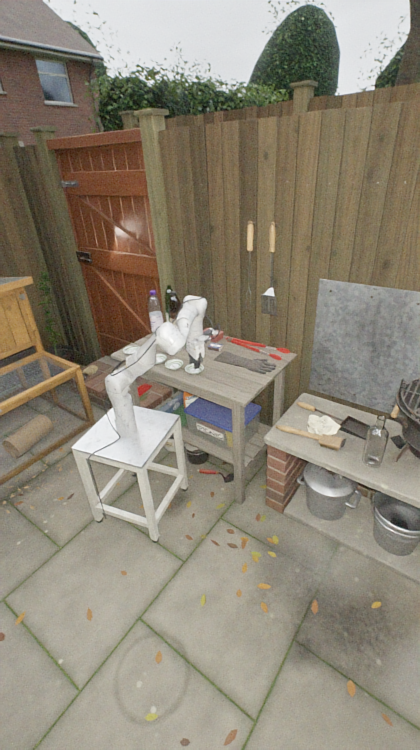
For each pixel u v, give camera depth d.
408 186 1.386
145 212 2.290
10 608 1.624
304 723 1.248
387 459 1.589
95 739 1.241
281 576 1.677
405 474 1.512
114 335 3.085
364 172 1.459
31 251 3.053
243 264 1.972
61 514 2.038
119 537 1.895
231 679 1.360
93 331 3.158
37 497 2.152
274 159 1.629
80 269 2.901
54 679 1.390
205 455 2.292
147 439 1.733
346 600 1.575
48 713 1.306
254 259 1.907
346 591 1.607
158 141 1.954
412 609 1.532
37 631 1.535
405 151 1.349
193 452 2.250
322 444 1.682
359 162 1.445
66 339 3.515
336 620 1.511
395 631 1.467
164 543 1.852
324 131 1.478
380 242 1.533
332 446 1.634
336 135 1.453
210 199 1.920
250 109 2.612
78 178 2.482
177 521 1.959
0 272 2.903
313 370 1.964
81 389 2.534
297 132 1.528
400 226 1.457
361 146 1.419
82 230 2.732
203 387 1.738
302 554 1.763
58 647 1.480
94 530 1.939
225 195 1.860
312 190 1.592
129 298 2.753
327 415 1.840
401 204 1.425
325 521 1.868
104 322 3.089
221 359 1.956
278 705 1.291
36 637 1.518
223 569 1.719
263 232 1.820
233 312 2.151
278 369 1.846
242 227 1.881
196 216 2.019
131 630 1.519
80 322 3.213
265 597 1.602
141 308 2.721
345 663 1.385
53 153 2.505
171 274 2.304
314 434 1.702
